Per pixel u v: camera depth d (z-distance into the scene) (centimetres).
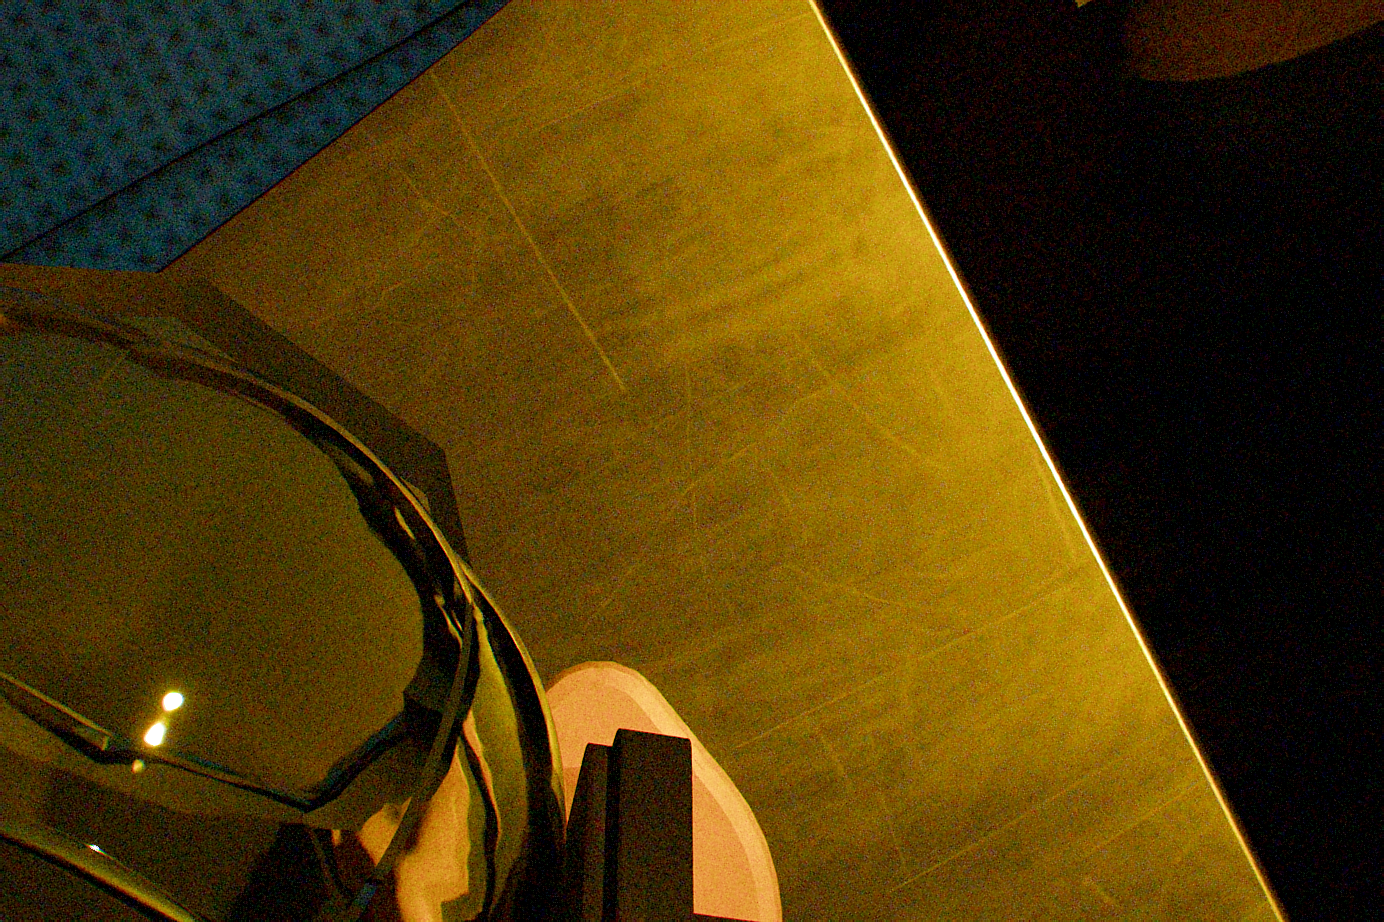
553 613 40.6
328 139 40.1
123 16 39.7
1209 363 129.3
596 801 15.0
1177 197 78.1
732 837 36.9
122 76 39.6
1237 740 118.1
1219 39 71.4
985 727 41.0
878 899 40.6
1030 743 41.1
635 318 41.2
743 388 41.2
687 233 41.4
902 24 120.0
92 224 39.6
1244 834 41.3
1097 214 81.8
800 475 41.1
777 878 40.5
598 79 41.5
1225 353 129.4
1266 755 118.1
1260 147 75.5
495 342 40.9
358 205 40.9
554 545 40.7
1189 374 129.1
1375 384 120.4
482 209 41.1
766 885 36.9
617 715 36.9
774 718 40.7
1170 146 75.5
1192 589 128.0
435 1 39.8
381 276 40.9
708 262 41.4
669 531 40.9
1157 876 41.0
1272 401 119.8
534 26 41.5
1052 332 98.6
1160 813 41.1
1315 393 120.1
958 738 41.0
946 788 40.9
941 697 41.0
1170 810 41.2
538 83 41.4
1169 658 118.1
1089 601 41.4
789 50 41.8
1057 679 41.2
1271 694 118.4
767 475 41.1
